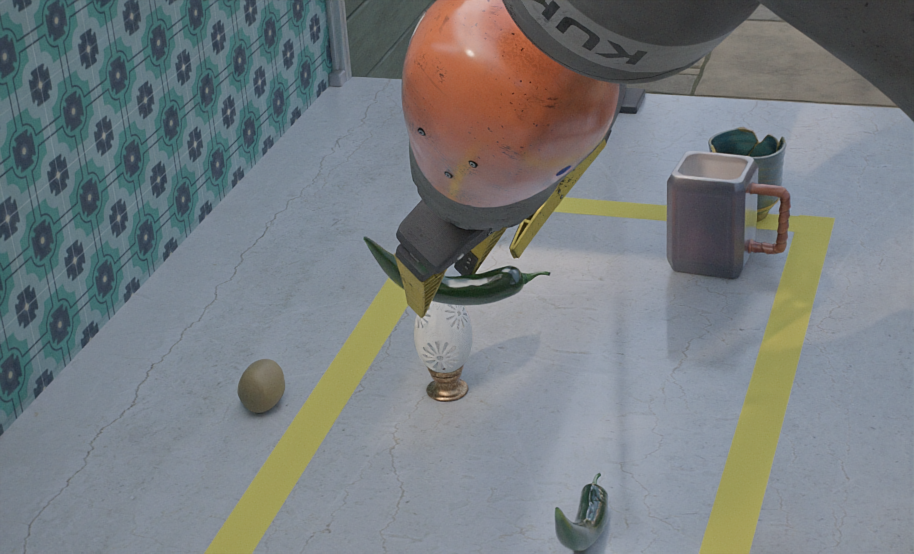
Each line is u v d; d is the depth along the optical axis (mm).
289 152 2071
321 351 1640
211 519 1405
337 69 2266
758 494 1396
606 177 1958
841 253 1762
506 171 972
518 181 987
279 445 1498
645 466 1440
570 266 1769
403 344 1644
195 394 1582
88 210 1655
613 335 1638
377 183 1977
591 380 1567
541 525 1374
